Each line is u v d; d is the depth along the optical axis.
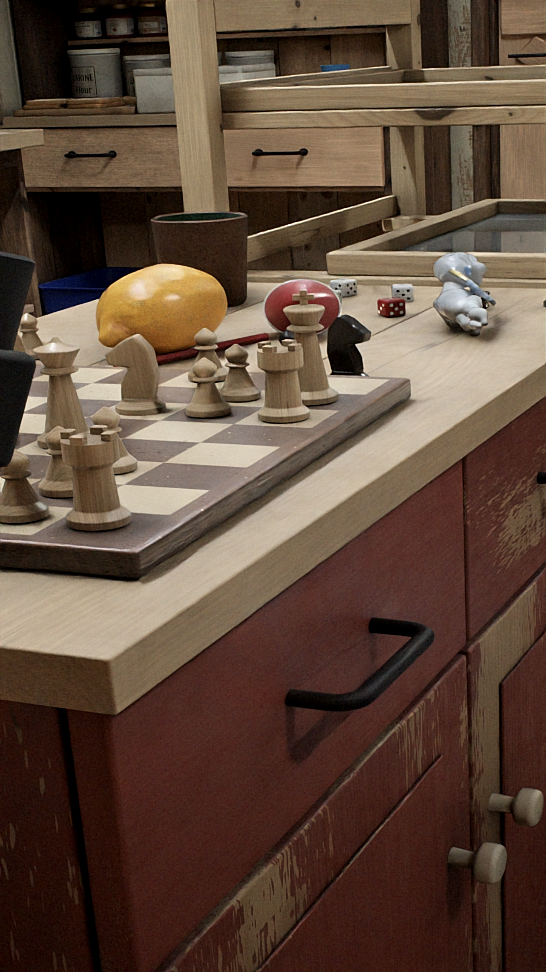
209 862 0.685
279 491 0.761
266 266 4.442
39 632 0.593
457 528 0.937
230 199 4.404
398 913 0.910
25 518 0.680
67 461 0.659
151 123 3.940
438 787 0.950
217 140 1.439
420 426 0.873
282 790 0.748
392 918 0.902
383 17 1.749
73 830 0.622
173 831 0.651
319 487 0.765
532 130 4.110
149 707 0.621
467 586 0.970
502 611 1.051
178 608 0.612
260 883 0.737
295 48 4.166
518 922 1.156
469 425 0.897
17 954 0.660
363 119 1.395
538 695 1.134
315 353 0.868
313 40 4.139
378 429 0.870
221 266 1.257
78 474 0.662
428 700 0.925
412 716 0.903
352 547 0.792
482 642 1.008
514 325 1.150
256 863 0.732
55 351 0.783
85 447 0.652
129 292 1.055
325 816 0.800
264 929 0.747
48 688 0.580
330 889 0.810
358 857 0.841
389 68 1.847
